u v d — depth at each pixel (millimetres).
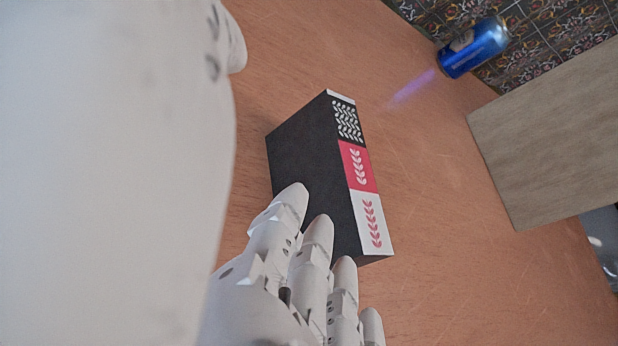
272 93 353
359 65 500
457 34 802
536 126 624
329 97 272
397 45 627
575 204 581
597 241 1771
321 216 170
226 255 250
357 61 501
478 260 500
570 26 795
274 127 335
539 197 616
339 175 250
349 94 450
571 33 811
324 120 270
